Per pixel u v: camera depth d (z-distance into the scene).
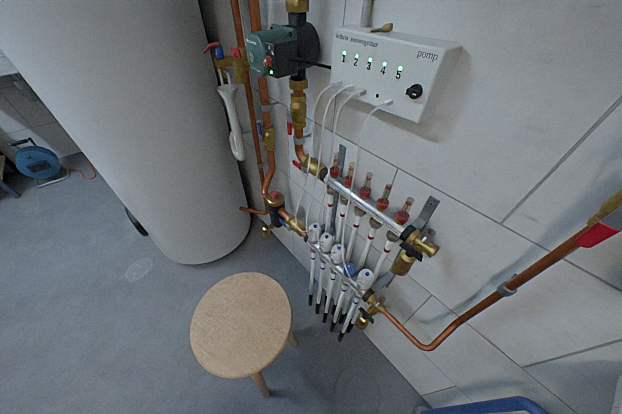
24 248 1.484
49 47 0.567
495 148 0.375
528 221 0.385
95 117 0.695
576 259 0.359
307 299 1.248
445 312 0.633
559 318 0.416
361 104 0.537
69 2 0.522
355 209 0.624
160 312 1.206
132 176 0.858
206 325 0.707
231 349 0.662
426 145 0.461
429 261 0.594
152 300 1.250
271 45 0.442
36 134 1.993
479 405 0.598
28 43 0.564
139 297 1.261
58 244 1.504
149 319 1.183
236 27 0.668
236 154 0.955
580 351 0.414
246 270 1.368
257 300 0.758
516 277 0.395
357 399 0.961
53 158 1.865
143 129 0.748
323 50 0.550
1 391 0.987
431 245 0.496
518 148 0.352
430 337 0.737
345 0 0.455
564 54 0.278
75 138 0.786
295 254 1.400
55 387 0.995
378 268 0.679
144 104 0.706
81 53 0.584
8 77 1.733
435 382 0.835
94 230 1.581
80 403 0.958
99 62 0.605
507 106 0.340
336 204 0.800
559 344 0.437
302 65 0.532
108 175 0.881
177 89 0.741
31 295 1.272
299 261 1.401
